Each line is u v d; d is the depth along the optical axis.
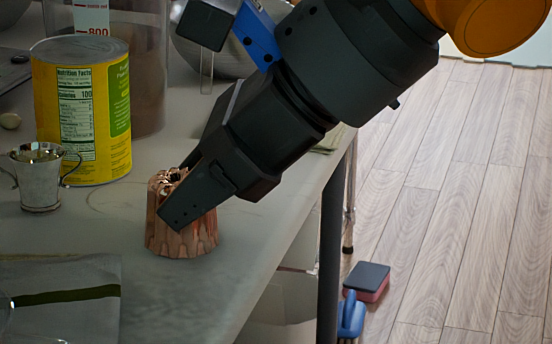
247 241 0.814
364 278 2.190
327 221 1.265
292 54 0.712
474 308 2.154
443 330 2.079
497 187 2.670
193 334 0.698
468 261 2.328
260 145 0.729
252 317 1.511
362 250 2.361
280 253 0.829
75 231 0.822
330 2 0.705
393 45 0.693
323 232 1.273
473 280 2.255
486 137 2.960
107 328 0.668
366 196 2.607
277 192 0.892
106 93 0.870
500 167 2.780
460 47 0.679
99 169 0.890
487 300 2.183
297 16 0.722
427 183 2.682
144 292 0.744
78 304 0.695
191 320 0.713
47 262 0.751
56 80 0.858
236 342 1.558
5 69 1.088
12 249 0.794
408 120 3.060
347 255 2.339
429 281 2.247
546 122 3.071
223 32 0.678
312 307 1.658
